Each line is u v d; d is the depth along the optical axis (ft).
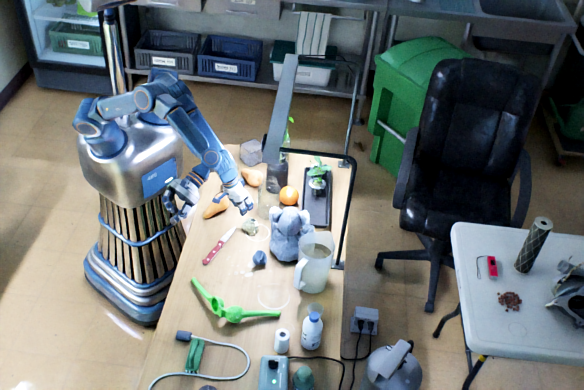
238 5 12.302
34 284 9.951
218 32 14.984
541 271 7.568
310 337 6.124
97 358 8.993
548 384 9.109
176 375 5.976
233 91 14.665
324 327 6.508
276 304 6.701
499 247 7.840
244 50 14.157
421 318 9.892
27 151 12.505
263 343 6.312
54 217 11.128
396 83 11.055
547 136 14.011
